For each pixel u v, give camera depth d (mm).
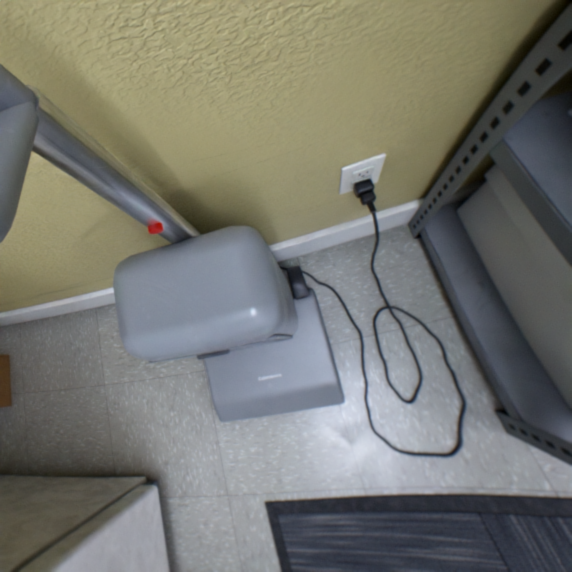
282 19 298
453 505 651
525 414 592
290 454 808
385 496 698
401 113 443
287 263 978
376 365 794
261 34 311
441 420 702
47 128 241
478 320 663
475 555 618
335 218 781
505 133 408
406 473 698
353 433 766
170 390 999
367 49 336
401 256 848
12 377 1246
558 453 521
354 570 679
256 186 580
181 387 988
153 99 372
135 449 978
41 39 292
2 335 1328
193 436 925
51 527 631
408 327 789
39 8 266
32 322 1289
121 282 473
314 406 793
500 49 353
